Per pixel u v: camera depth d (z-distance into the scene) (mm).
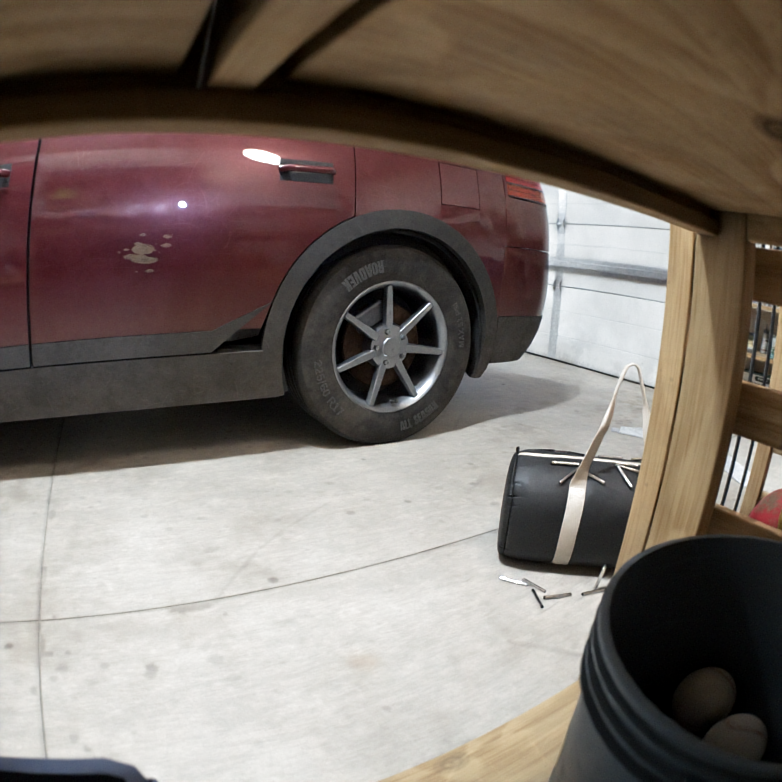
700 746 181
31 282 1125
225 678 725
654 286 2961
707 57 128
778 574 378
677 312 585
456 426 2140
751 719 304
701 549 407
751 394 506
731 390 461
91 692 610
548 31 143
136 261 1280
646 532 644
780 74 116
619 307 3219
